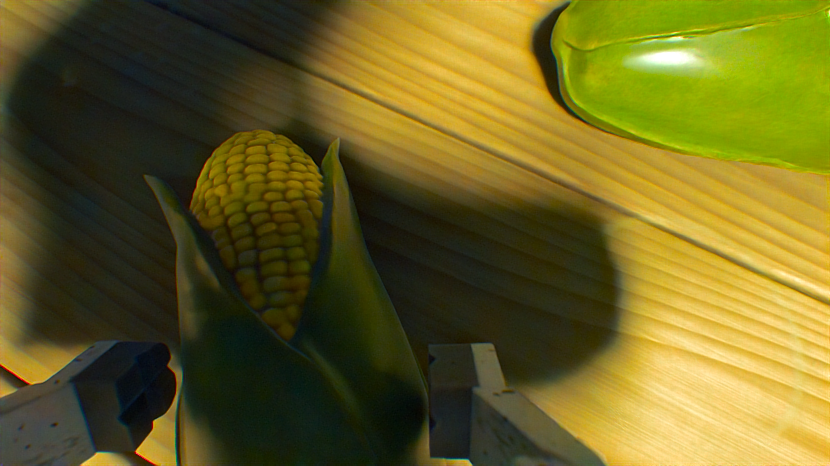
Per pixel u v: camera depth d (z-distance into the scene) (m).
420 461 0.087
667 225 0.165
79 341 0.141
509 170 0.171
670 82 0.133
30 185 0.161
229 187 0.106
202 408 0.084
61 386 0.081
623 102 0.143
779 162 0.156
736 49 0.126
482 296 0.151
